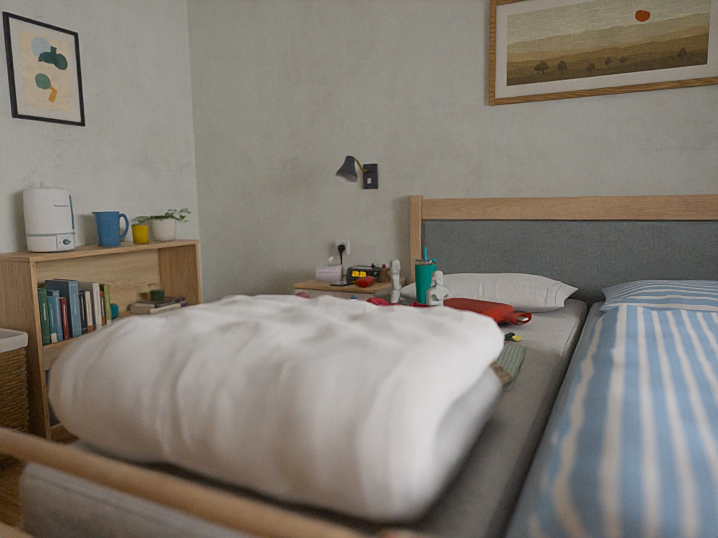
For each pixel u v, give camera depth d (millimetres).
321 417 659
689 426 638
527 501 786
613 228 2219
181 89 3168
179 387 767
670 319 1175
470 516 743
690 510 478
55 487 867
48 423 2187
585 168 2299
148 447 806
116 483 658
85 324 2346
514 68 2370
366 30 2680
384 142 2707
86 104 2625
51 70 2448
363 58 2705
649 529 478
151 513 778
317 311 1053
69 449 724
